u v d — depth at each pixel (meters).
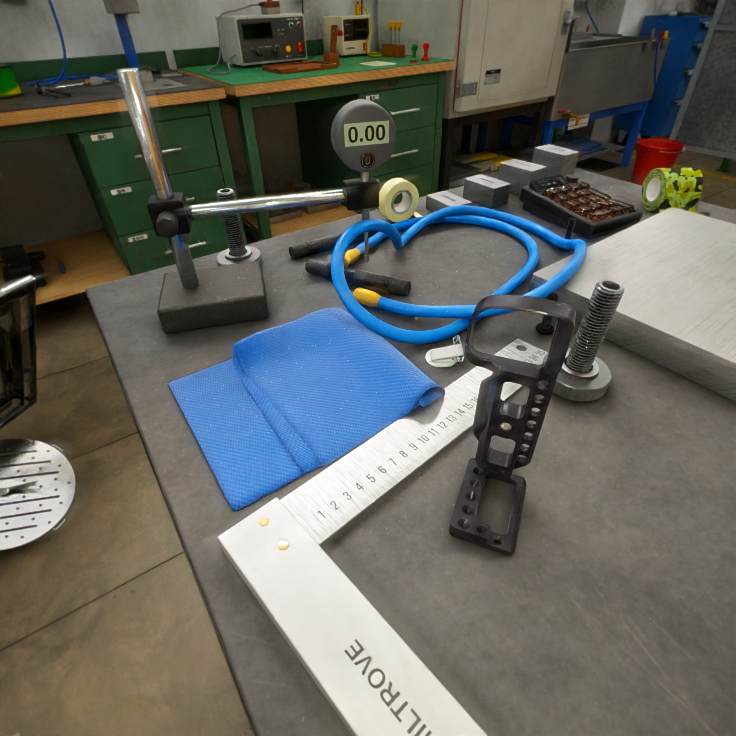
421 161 2.408
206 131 1.766
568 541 0.265
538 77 2.507
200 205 0.411
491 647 0.223
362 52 2.392
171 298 0.437
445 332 0.413
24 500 1.214
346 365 0.381
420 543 0.266
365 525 0.276
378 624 0.221
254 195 2.017
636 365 0.387
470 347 0.240
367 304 0.463
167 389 0.377
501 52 2.289
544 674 0.214
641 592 0.242
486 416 0.267
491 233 0.604
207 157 1.816
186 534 0.274
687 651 0.220
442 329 0.414
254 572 0.242
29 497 1.222
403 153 2.268
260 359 0.389
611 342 0.412
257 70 2.036
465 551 0.262
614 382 0.371
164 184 0.389
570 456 0.313
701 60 3.196
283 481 0.300
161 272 0.540
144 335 0.439
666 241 0.504
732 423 0.333
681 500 0.284
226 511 0.286
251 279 0.463
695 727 0.197
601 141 3.593
